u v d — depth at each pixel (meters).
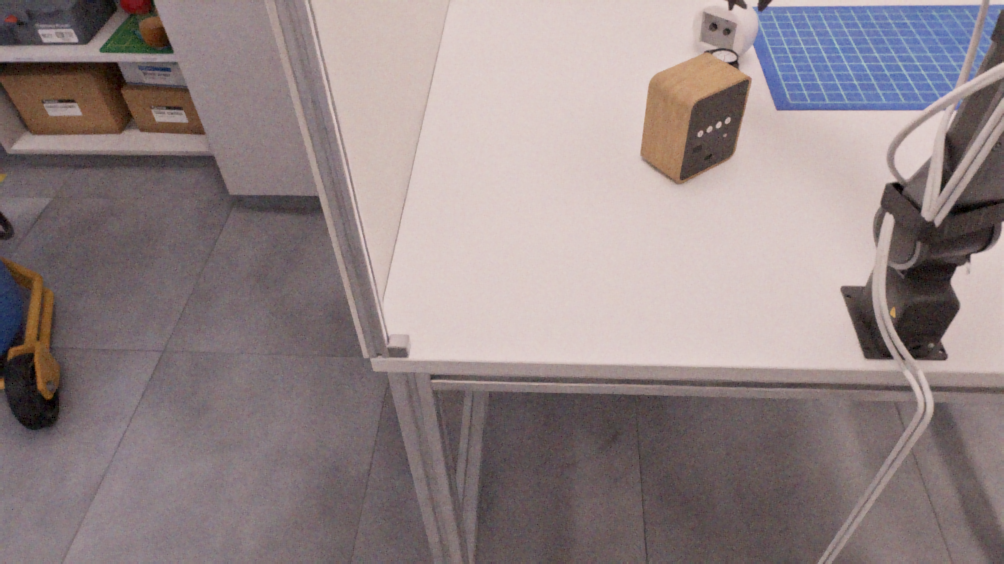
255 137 2.025
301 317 1.976
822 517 1.539
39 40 2.167
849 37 1.138
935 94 1.023
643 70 1.098
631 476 1.620
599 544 1.517
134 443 1.723
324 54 0.514
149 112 2.368
